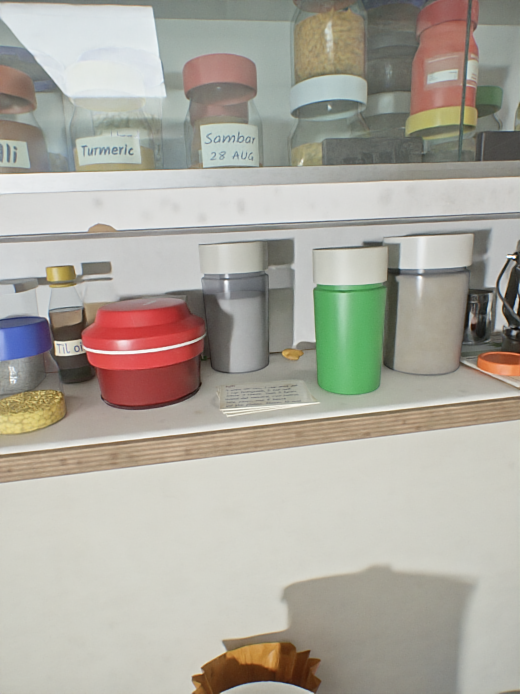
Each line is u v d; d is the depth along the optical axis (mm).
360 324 439
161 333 429
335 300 438
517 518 823
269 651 766
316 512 746
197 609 757
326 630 816
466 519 803
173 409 449
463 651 889
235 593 761
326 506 746
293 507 736
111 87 306
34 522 668
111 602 726
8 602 695
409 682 887
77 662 745
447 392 458
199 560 733
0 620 701
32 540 675
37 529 671
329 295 440
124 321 432
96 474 664
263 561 754
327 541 765
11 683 734
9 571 682
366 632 834
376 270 429
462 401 433
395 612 833
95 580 710
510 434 771
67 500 667
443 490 778
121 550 704
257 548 745
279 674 763
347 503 752
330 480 734
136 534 701
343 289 435
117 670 762
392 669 869
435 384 483
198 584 744
